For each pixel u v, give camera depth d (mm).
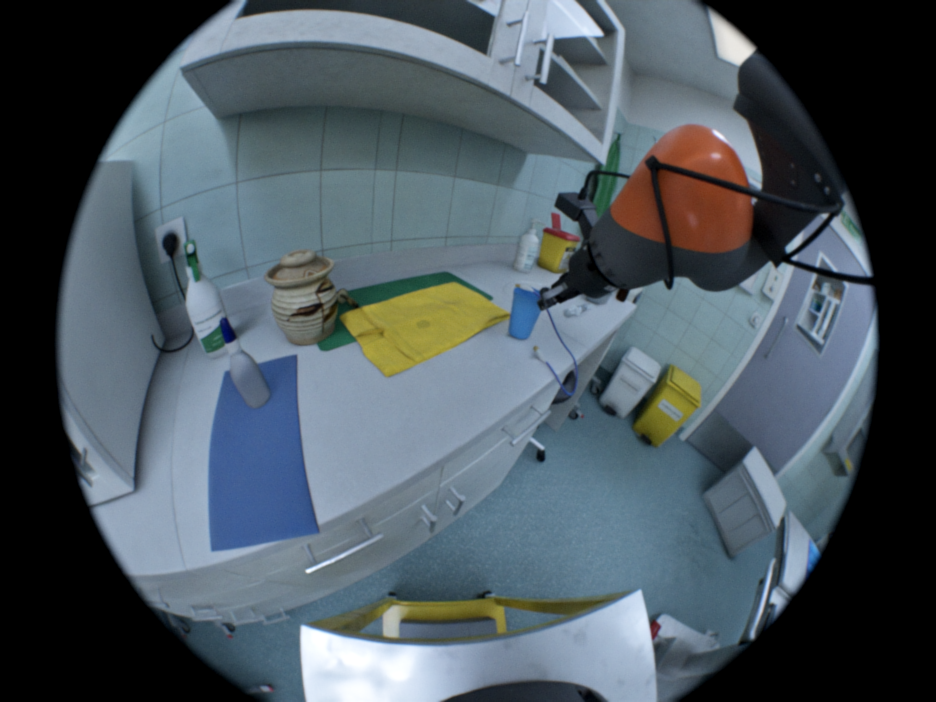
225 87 90
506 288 741
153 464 117
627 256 207
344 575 423
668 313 1362
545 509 1009
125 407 102
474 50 197
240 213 336
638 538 842
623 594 167
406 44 151
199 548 89
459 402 355
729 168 76
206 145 187
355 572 463
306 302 343
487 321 511
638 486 1112
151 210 152
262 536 143
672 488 1077
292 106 271
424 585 668
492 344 487
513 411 368
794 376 601
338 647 89
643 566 703
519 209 913
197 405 226
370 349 408
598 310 744
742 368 967
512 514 980
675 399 1187
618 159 1105
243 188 311
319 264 368
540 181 894
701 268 150
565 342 540
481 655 110
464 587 682
